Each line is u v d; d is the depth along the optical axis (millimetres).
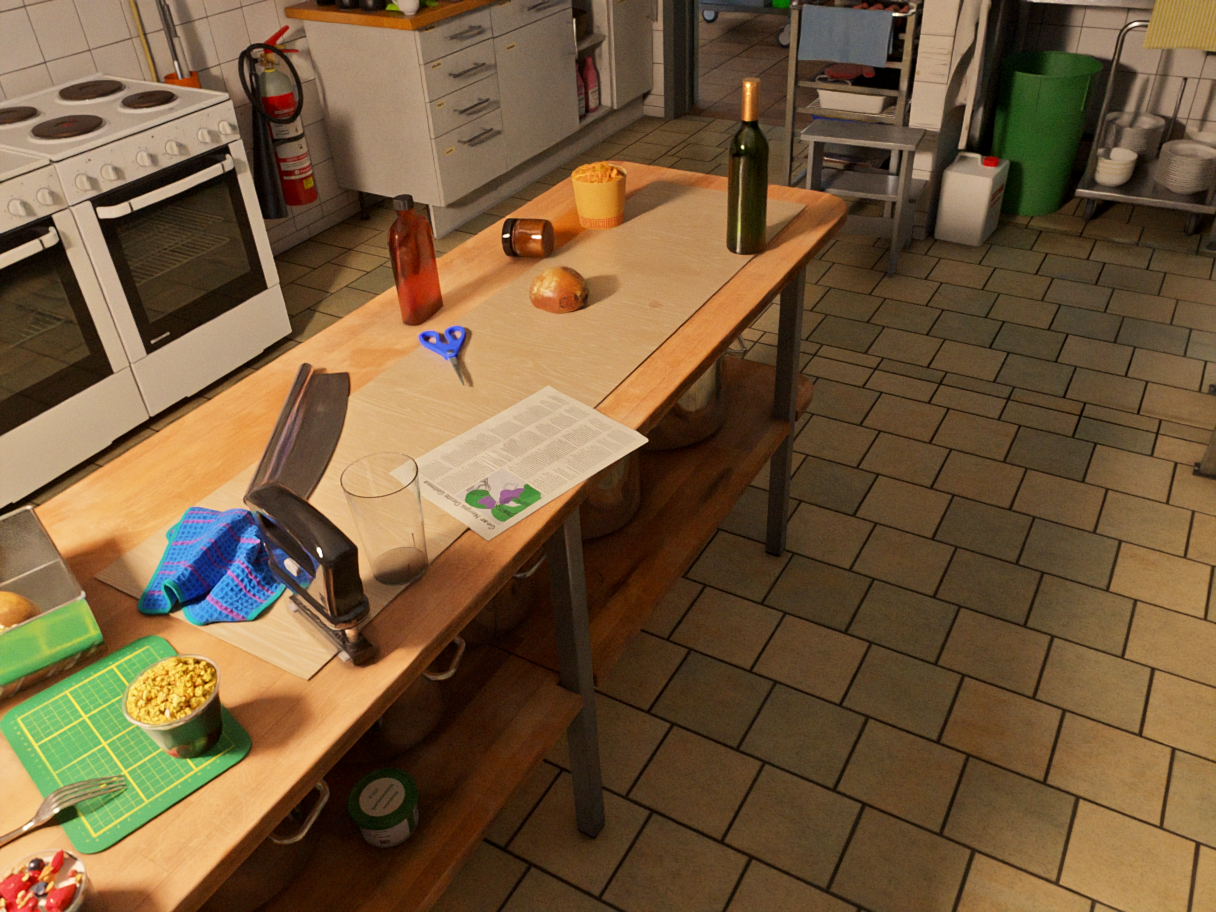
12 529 1203
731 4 6482
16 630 1044
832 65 3941
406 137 3960
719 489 2049
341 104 4040
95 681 1082
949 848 1827
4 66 3004
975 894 1754
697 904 1761
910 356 3242
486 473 1358
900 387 3094
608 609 1782
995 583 2378
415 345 1665
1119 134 3978
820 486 2710
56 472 2823
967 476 2717
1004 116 3960
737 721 2081
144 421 3126
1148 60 4110
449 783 1498
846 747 2017
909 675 2161
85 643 1103
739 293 1766
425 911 1356
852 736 2038
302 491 1337
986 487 2674
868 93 3811
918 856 1817
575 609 1526
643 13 4997
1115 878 1766
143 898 878
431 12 3638
